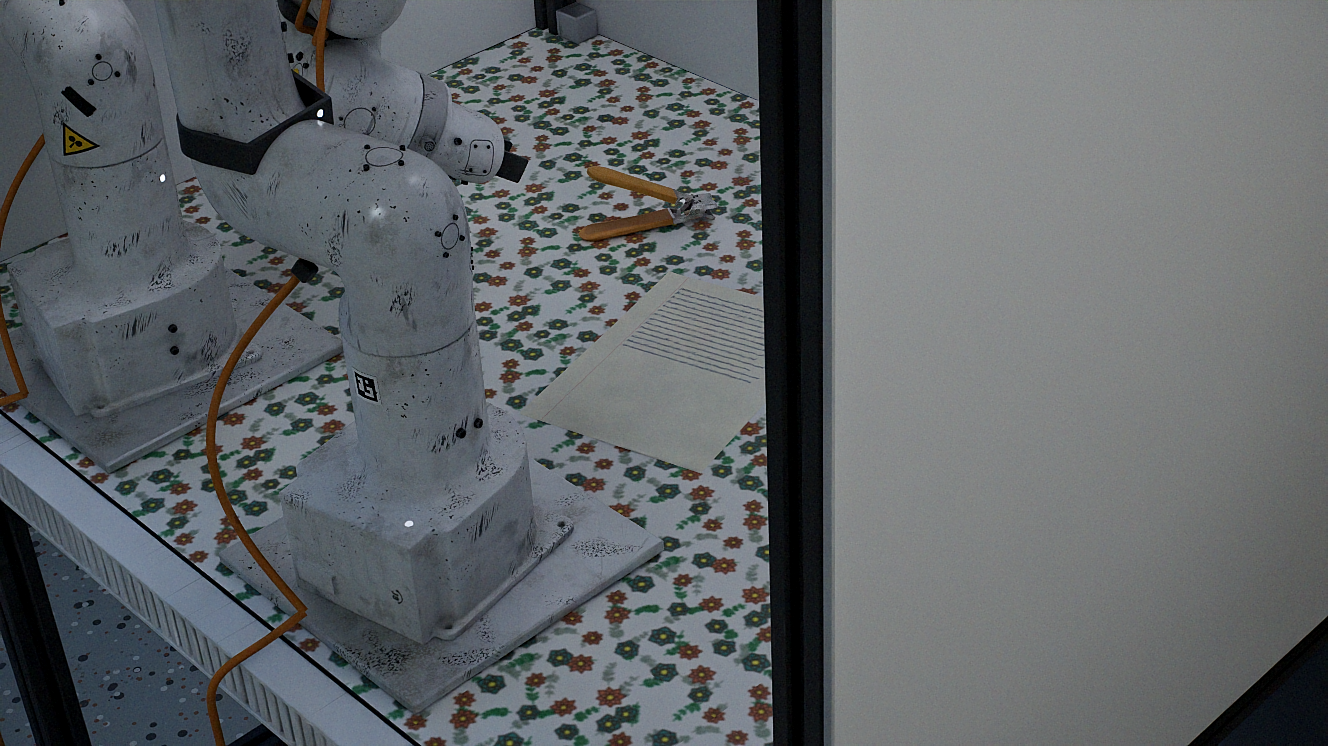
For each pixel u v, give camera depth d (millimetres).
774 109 685
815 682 819
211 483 1360
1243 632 1112
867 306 722
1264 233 932
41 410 1424
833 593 784
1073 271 819
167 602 1266
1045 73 746
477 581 1212
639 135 1742
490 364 1462
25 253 1624
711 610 1230
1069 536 911
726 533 1291
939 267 746
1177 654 1056
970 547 848
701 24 1797
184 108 1136
